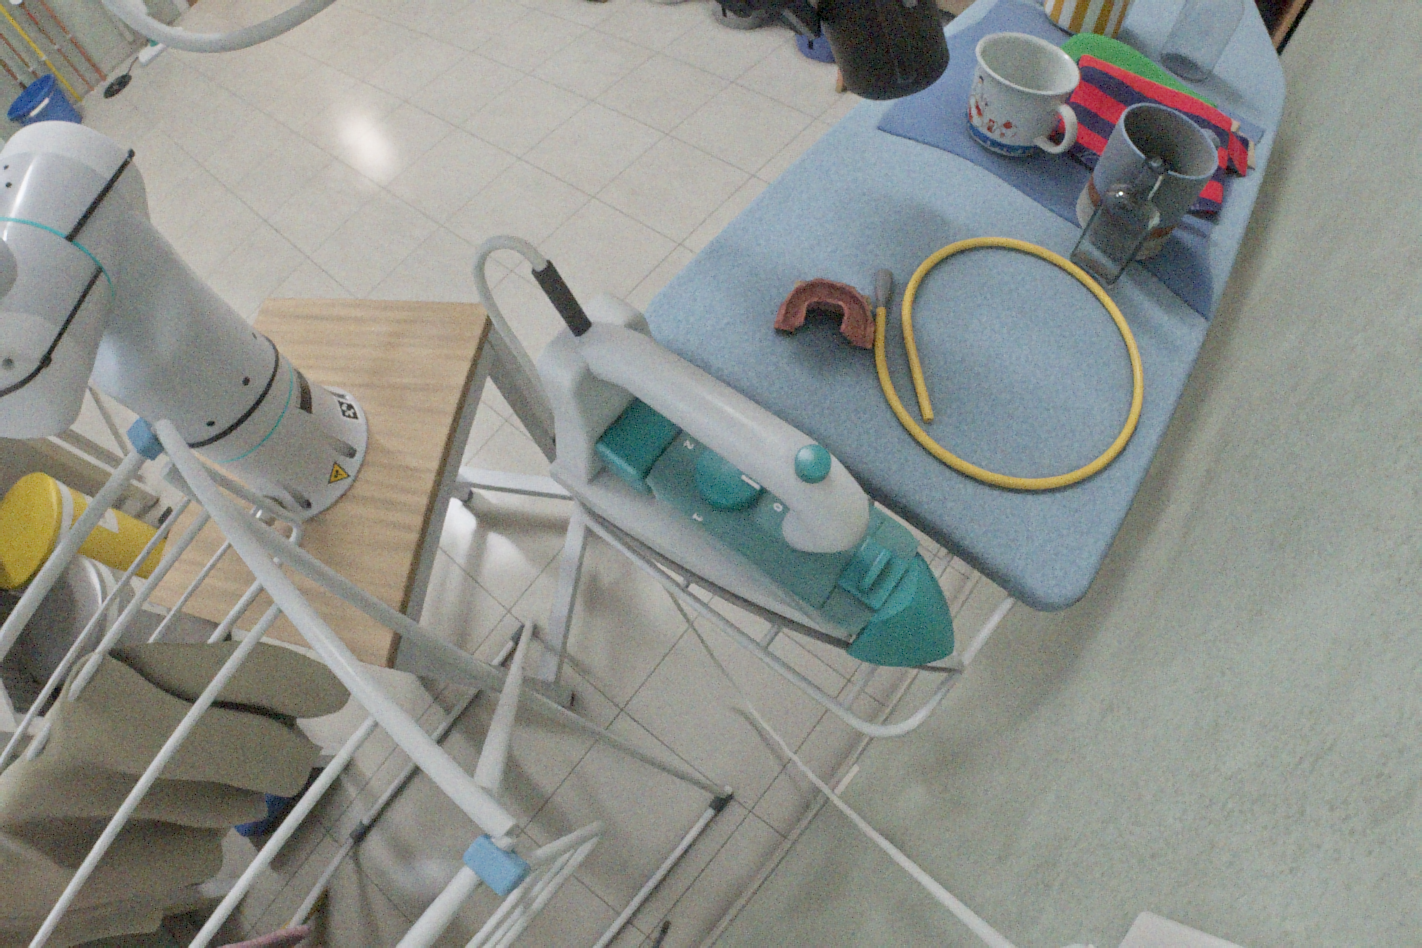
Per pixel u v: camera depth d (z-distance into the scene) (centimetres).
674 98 183.3
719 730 119.9
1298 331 38.4
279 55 213.7
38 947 23.4
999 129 51.0
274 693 45.6
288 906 107.2
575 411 36.4
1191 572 35.9
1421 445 19.6
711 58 190.5
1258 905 15.1
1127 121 44.1
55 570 32.0
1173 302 47.8
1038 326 47.1
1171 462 52.3
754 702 121.6
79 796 31.4
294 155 186.6
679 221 164.3
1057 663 49.6
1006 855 34.4
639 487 40.4
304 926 35.9
